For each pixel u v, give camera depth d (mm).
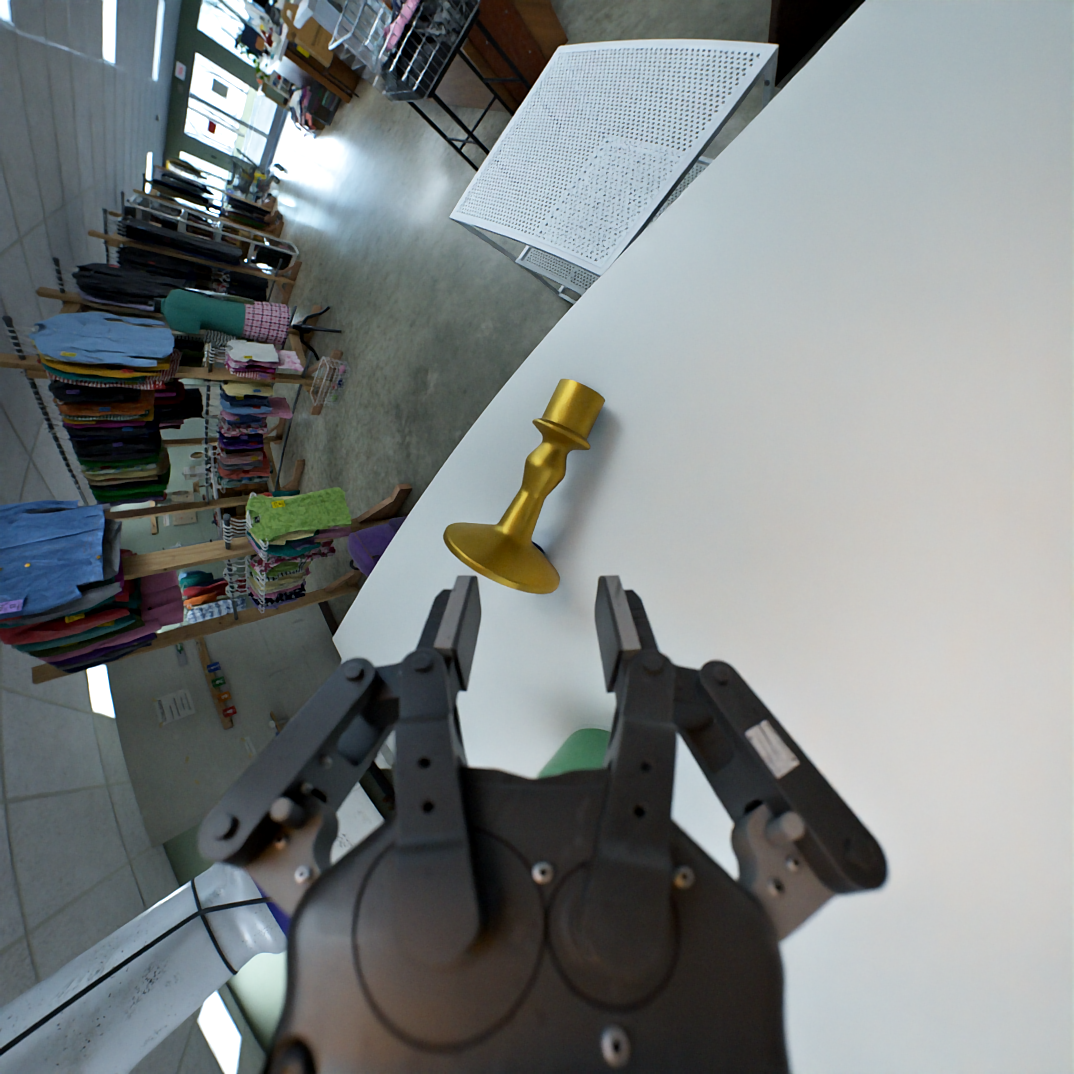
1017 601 77
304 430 2813
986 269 67
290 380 2016
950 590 100
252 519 1163
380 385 1899
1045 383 62
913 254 86
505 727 330
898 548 118
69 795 807
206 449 1919
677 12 527
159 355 1130
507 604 300
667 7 535
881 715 123
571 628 263
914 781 106
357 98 1950
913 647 113
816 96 86
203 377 1491
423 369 1640
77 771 938
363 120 1891
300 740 55
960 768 90
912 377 102
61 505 582
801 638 158
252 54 1945
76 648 643
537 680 292
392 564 407
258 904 173
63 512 577
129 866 955
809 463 147
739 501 177
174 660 1664
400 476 1862
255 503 1176
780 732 51
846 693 138
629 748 52
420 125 1435
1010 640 79
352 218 2048
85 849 737
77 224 1345
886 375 110
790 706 162
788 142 104
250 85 3422
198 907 147
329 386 2317
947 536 100
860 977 105
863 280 106
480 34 666
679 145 328
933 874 90
